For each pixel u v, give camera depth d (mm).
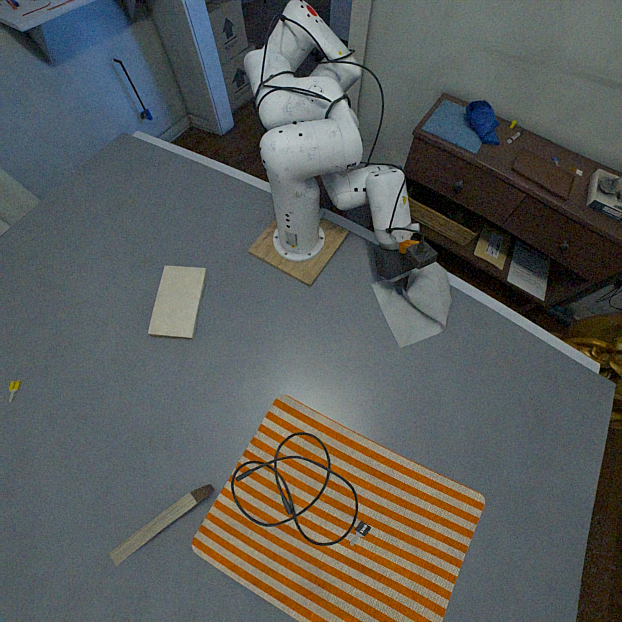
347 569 481
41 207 801
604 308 1389
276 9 3027
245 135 2058
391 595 463
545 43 775
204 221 768
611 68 747
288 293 692
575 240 893
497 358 639
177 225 764
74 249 739
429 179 1082
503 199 954
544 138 960
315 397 608
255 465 553
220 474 547
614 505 1183
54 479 526
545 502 522
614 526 1153
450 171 997
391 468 552
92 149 1580
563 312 1500
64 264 721
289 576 475
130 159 872
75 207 798
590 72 772
